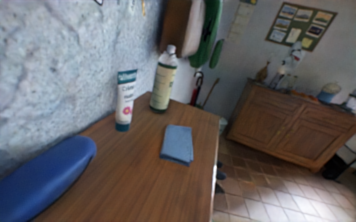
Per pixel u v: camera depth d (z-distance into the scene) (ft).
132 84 1.017
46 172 0.605
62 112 0.889
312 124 6.271
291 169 6.934
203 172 0.977
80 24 0.802
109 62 1.123
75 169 0.681
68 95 0.887
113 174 0.814
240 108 6.992
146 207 0.711
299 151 6.865
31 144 0.782
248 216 4.504
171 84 1.370
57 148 0.721
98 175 0.789
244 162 6.568
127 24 1.162
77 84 0.920
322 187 6.400
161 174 0.888
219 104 8.548
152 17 1.478
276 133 6.836
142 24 1.357
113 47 1.106
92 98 1.088
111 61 1.141
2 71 0.578
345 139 6.146
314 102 6.001
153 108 1.456
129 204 0.704
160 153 0.983
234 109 8.171
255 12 6.508
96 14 0.873
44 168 0.617
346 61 6.294
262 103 6.515
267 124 6.810
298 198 5.567
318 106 5.892
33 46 0.641
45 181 0.580
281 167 6.882
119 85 0.934
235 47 7.230
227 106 8.458
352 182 7.206
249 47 7.064
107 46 1.045
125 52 1.267
